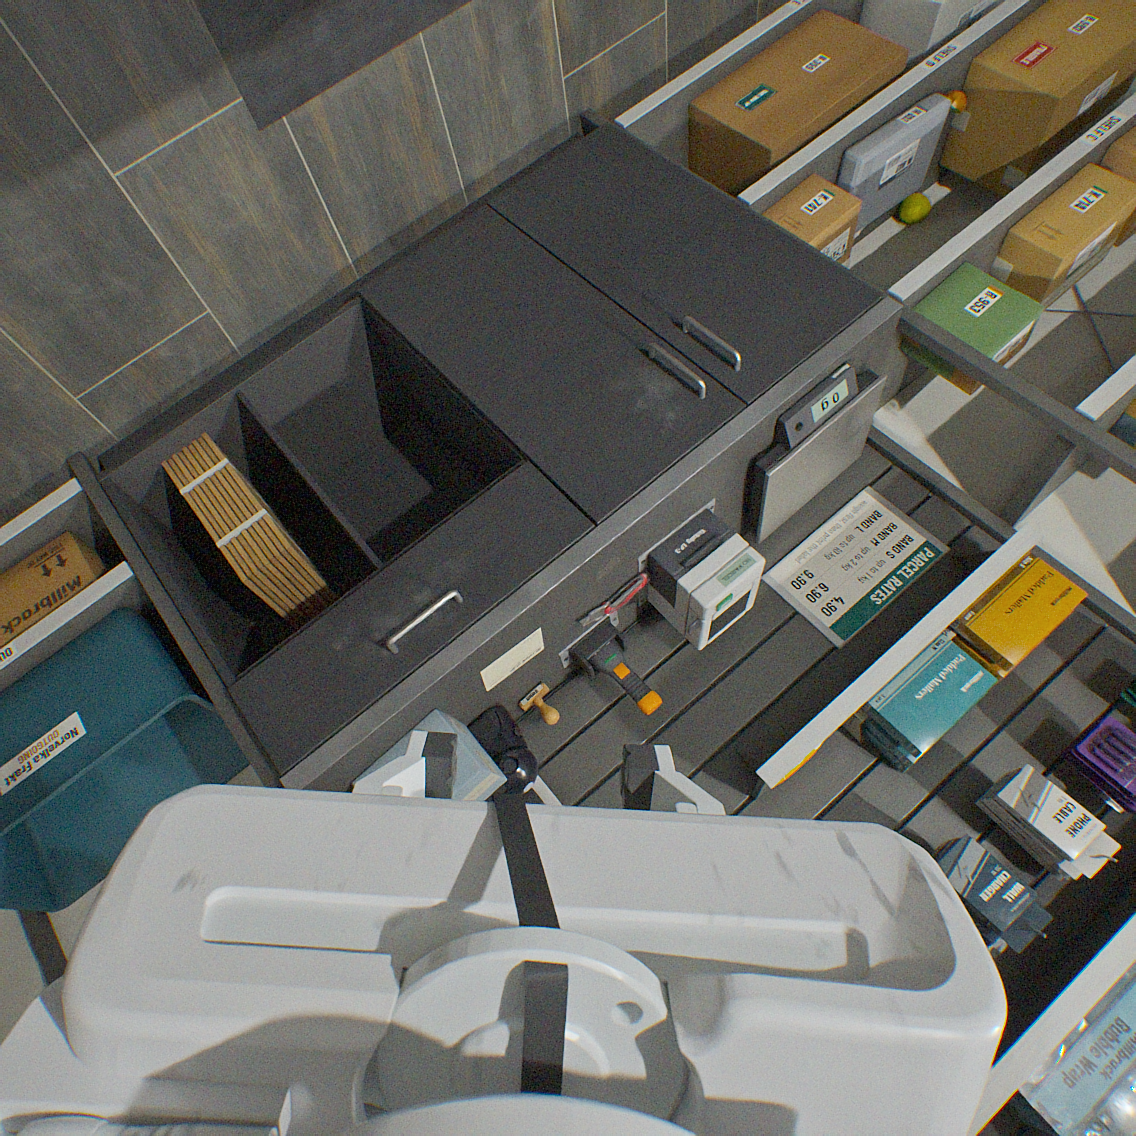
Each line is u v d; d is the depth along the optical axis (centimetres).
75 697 137.0
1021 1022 116.1
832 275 145.0
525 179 169.3
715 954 16.9
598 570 132.5
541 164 181.0
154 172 132.5
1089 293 184.6
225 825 19.5
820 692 151.1
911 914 17.7
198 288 151.3
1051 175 150.8
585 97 178.9
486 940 15.1
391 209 166.7
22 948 154.8
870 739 143.1
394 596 129.1
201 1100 14.5
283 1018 14.7
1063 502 162.8
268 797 20.6
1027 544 140.3
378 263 173.9
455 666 122.5
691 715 153.0
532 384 144.2
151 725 166.0
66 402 149.9
